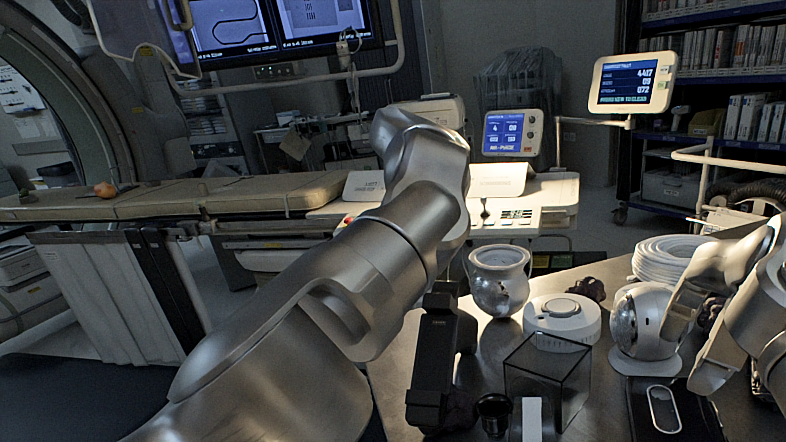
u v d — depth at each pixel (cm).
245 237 196.8
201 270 363.8
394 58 451.8
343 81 505.6
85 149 314.3
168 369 234.8
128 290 214.4
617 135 436.3
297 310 19.2
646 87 150.0
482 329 73.7
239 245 195.7
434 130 32.7
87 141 311.1
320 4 237.2
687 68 277.7
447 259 28.5
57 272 215.1
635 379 54.1
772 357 21.9
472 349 66.3
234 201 186.6
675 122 300.2
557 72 461.1
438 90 475.2
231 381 16.5
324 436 18.1
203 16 252.1
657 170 337.7
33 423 205.3
